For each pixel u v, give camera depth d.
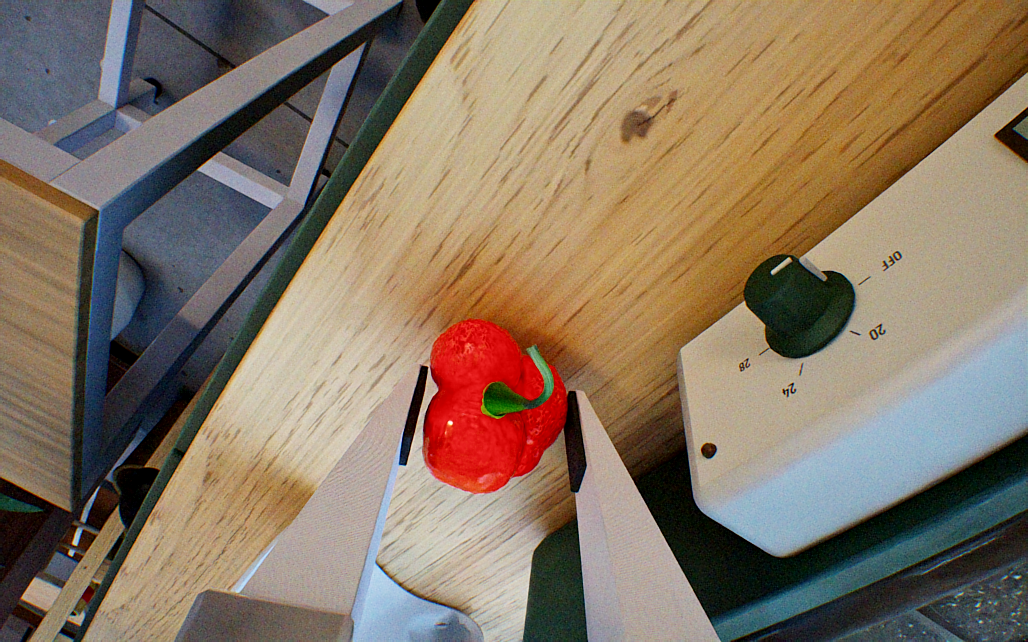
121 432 0.608
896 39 0.115
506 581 0.256
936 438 0.103
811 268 0.117
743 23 0.118
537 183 0.144
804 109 0.126
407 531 0.242
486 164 0.143
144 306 1.387
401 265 0.164
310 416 0.207
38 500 1.127
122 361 1.421
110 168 0.377
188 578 0.300
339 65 0.856
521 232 0.153
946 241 0.104
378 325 0.178
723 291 0.156
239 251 0.865
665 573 0.112
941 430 0.101
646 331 0.167
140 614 0.345
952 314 0.095
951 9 0.109
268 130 1.080
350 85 0.873
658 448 0.194
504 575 0.253
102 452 0.581
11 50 1.035
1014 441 0.102
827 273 0.123
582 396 0.170
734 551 0.144
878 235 0.121
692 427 0.137
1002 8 0.107
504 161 0.142
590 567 0.125
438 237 0.157
